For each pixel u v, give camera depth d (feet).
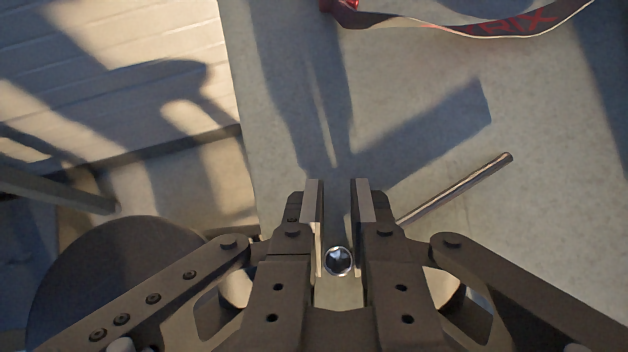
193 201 3.540
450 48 0.578
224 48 2.402
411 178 0.534
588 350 0.225
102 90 2.532
